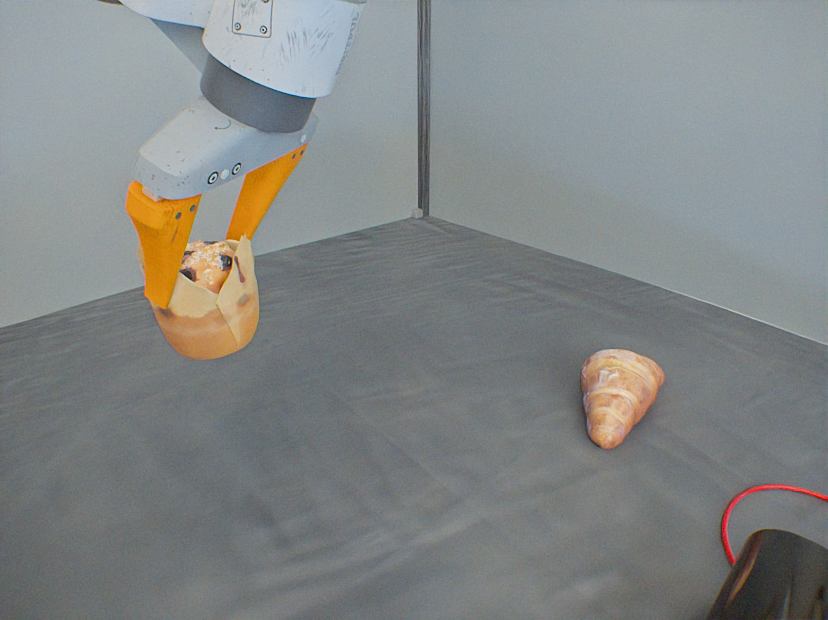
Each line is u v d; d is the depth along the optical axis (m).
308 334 0.655
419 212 1.133
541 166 0.891
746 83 0.606
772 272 0.653
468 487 0.421
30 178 0.637
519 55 0.855
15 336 0.645
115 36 0.648
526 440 0.473
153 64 0.695
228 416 0.505
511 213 0.973
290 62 0.236
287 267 0.867
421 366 0.586
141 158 0.231
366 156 1.009
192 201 0.259
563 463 0.446
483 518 0.392
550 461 0.448
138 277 0.789
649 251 0.787
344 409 0.515
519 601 0.327
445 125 1.035
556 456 0.454
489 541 0.373
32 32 0.597
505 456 0.454
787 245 0.628
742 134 0.630
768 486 0.404
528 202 0.935
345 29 0.242
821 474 0.420
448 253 0.929
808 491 0.398
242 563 0.352
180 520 0.385
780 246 0.636
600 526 0.383
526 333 0.657
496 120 0.934
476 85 0.945
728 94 0.627
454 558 0.360
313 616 0.317
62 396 0.526
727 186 0.668
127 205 0.244
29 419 0.488
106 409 0.509
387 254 0.925
